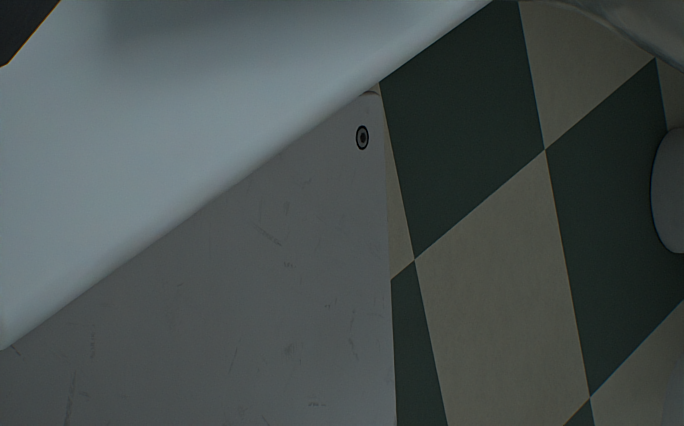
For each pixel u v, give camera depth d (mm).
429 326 1462
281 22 234
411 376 1446
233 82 227
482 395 1515
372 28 247
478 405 1511
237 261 895
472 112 1501
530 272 1564
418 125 1449
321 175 940
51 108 206
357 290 962
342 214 953
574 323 1614
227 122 227
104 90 212
